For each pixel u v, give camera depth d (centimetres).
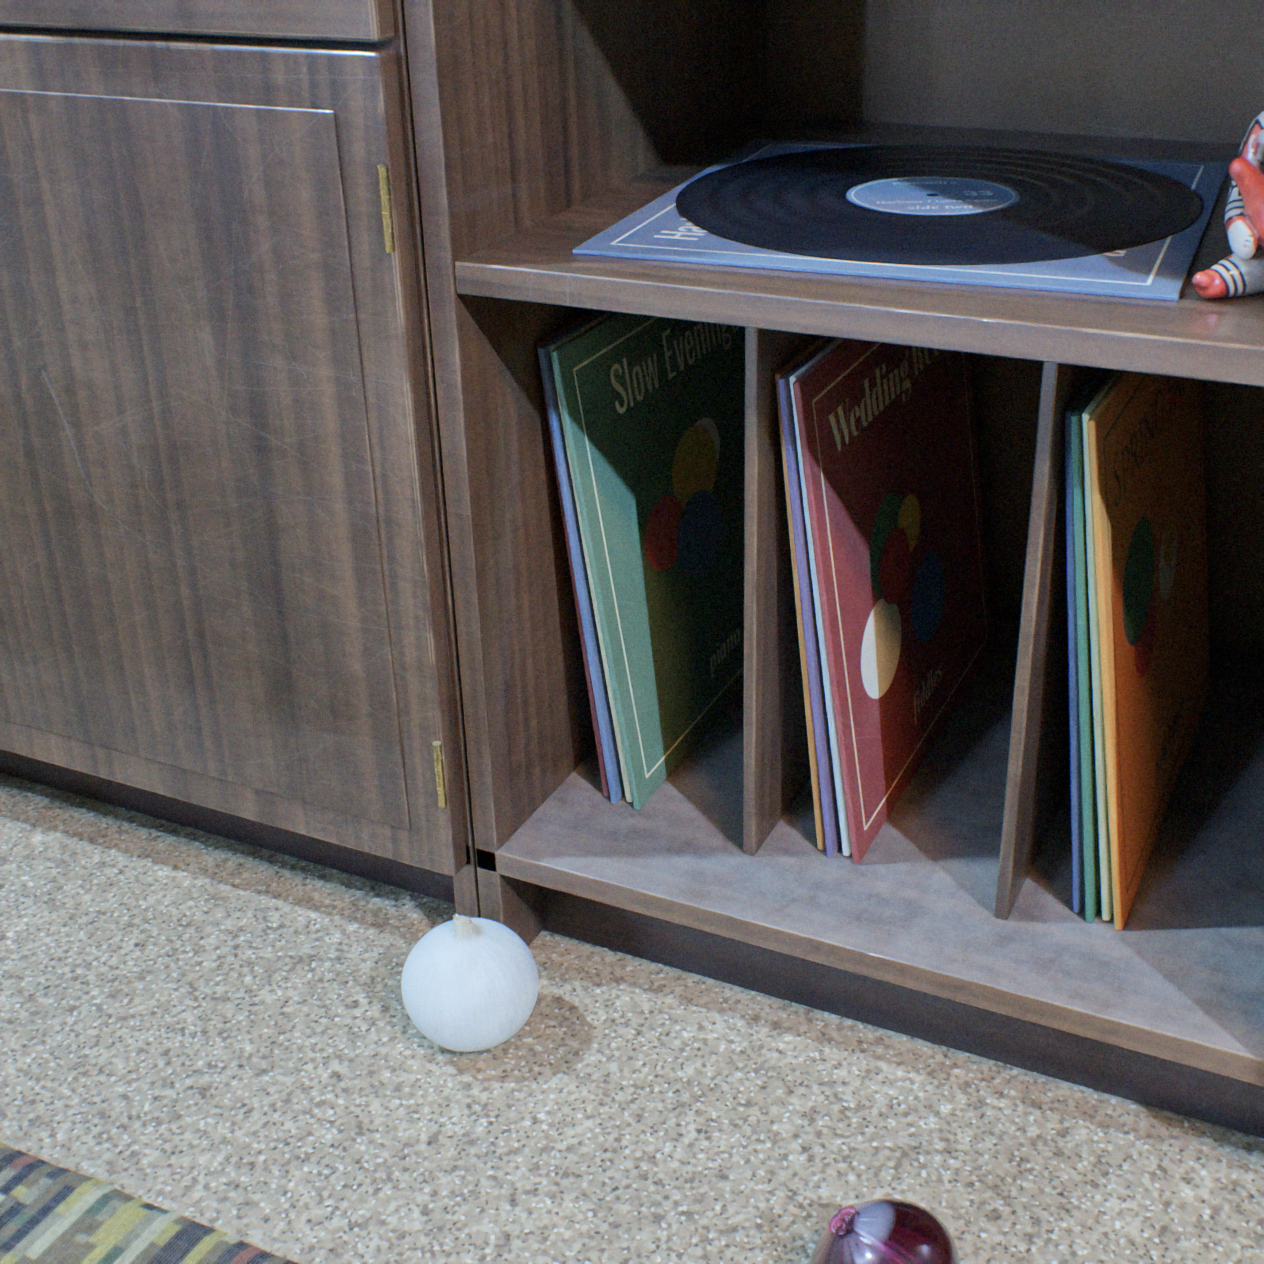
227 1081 101.2
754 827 103.0
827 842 103.1
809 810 108.4
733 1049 102.5
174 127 89.9
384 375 90.9
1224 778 110.5
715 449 116.7
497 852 105.3
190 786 113.0
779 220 92.6
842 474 97.2
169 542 103.7
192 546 102.9
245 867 121.2
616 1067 101.4
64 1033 105.5
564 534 105.8
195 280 93.8
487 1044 100.1
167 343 96.7
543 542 103.4
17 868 121.9
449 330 90.0
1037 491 85.3
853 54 118.7
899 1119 96.8
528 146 93.2
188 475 100.5
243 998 108.1
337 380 92.3
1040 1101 97.8
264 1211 91.9
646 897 101.1
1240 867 101.6
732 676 121.0
